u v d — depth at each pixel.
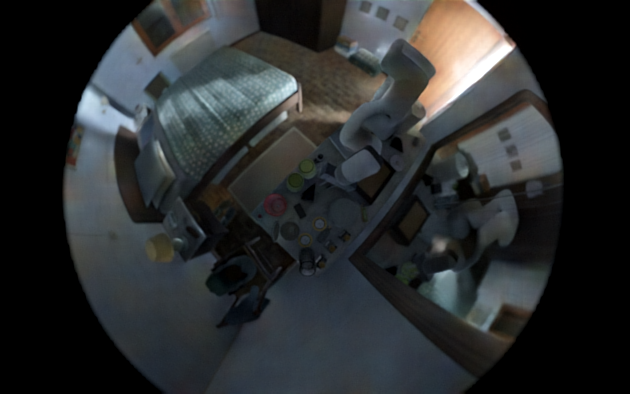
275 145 1.707
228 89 1.163
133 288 0.325
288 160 1.693
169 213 0.946
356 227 0.782
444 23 0.447
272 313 0.769
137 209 0.714
